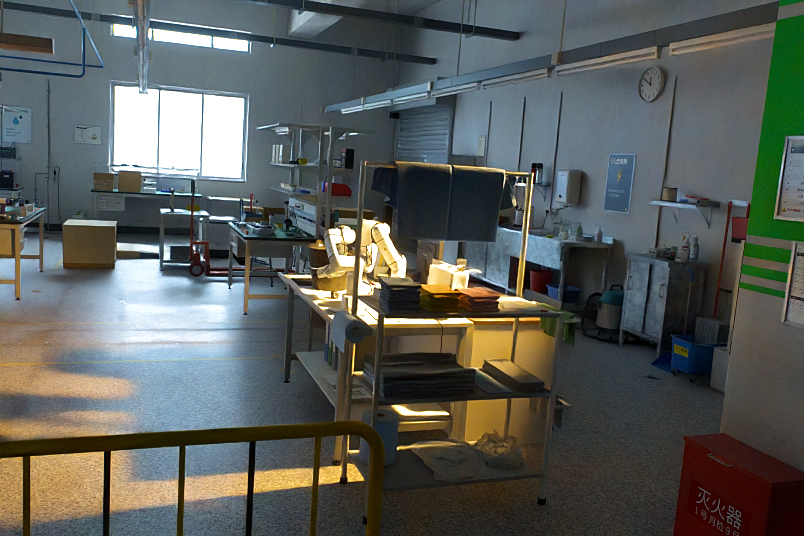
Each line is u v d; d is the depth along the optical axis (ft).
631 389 17.802
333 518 10.297
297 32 42.619
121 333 19.664
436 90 26.854
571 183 26.863
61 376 15.701
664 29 14.975
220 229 34.698
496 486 11.732
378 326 9.809
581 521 10.746
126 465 11.541
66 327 19.891
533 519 10.699
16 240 22.536
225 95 43.610
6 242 22.596
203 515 10.124
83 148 41.079
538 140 30.062
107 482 4.568
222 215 44.305
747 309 9.671
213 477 11.329
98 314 21.681
